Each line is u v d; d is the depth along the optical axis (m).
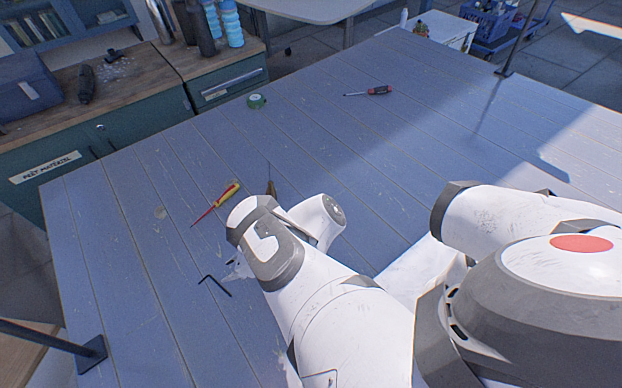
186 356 0.668
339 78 1.364
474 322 0.151
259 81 1.490
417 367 0.173
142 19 2.707
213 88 1.339
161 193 0.983
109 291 0.777
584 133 1.042
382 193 0.927
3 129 1.046
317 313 0.246
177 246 0.851
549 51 2.989
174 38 1.441
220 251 0.832
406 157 1.020
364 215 0.880
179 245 0.853
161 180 1.021
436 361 0.155
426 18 2.494
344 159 1.032
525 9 3.645
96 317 0.736
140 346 0.687
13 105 1.073
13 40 2.118
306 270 0.289
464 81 1.288
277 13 2.088
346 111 1.204
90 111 1.115
